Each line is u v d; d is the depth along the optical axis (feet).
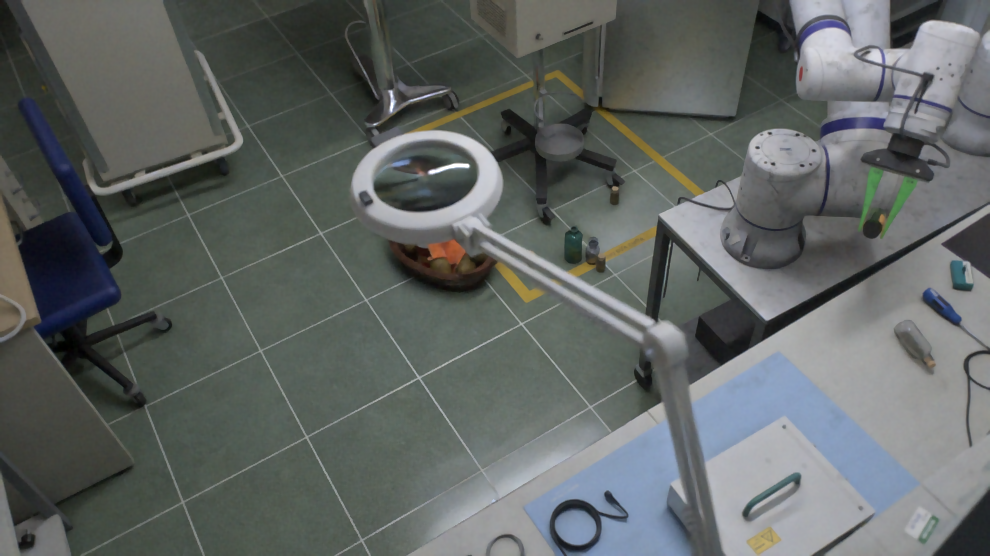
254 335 9.428
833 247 6.579
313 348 9.265
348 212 10.692
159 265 10.230
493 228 10.373
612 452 4.934
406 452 8.341
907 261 5.817
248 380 9.019
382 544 7.714
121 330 9.105
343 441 8.460
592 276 9.769
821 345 5.379
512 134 11.573
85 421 7.612
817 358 5.314
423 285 9.804
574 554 4.534
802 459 4.574
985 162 7.144
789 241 6.353
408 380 8.919
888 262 6.589
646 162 11.051
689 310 9.364
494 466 8.191
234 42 13.466
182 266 10.200
